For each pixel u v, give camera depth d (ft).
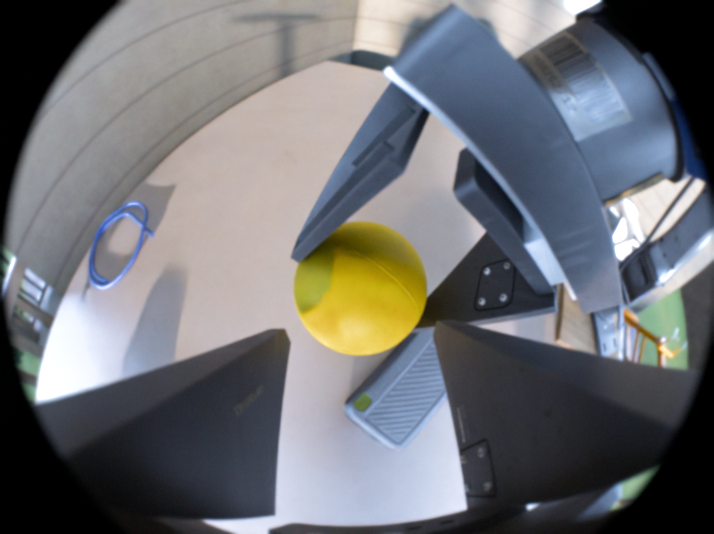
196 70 1.303
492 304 0.300
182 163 1.137
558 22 1.261
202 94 1.550
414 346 0.740
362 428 0.625
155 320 0.744
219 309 0.812
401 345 0.750
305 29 2.066
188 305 0.798
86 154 0.758
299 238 0.367
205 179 1.086
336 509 0.535
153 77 0.963
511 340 0.177
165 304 0.781
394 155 0.180
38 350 0.530
